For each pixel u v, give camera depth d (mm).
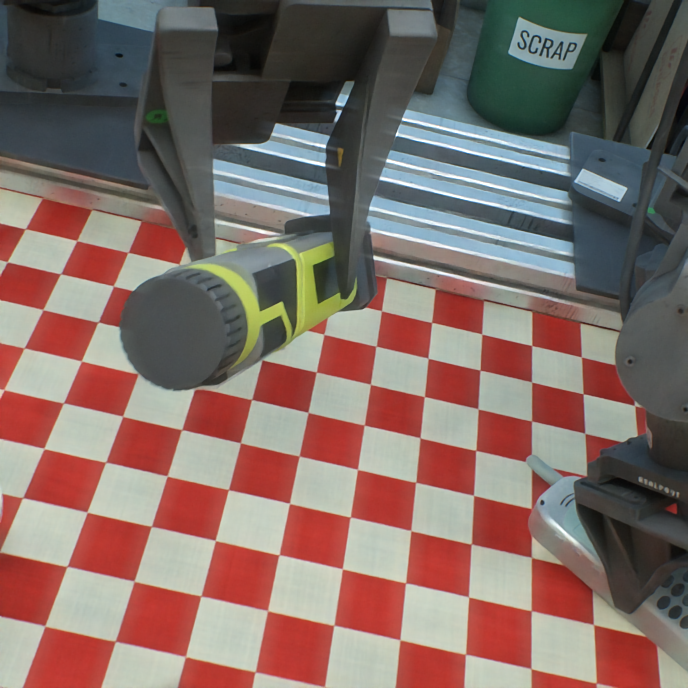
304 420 688
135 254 767
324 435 682
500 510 666
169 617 574
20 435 639
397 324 766
